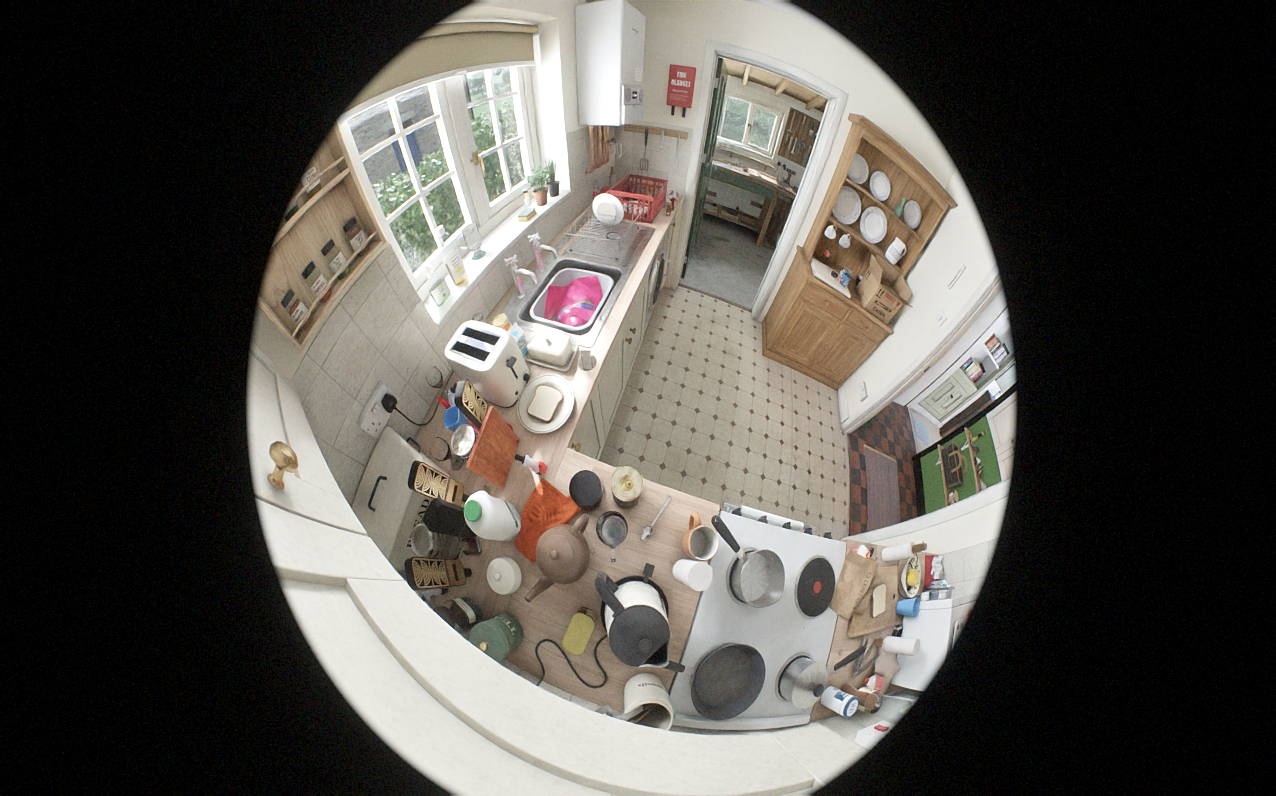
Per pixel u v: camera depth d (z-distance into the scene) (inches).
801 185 50.17
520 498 26.38
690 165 56.54
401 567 17.52
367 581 3.73
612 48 23.18
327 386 13.33
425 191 22.72
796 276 62.52
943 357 48.15
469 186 29.76
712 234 122.18
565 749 2.67
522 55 19.71
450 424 26.98
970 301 18.47
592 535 25.18
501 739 2.25
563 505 26.32
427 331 26.96
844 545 23.81
